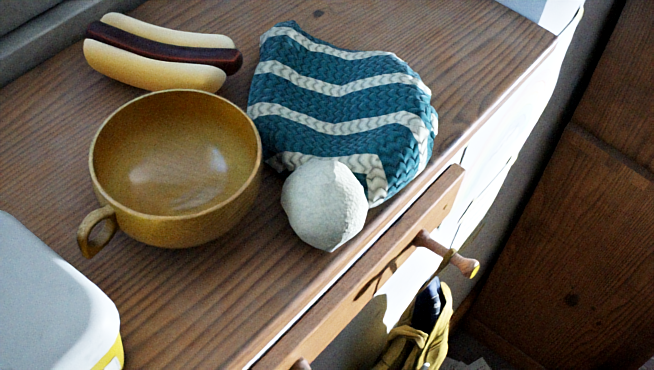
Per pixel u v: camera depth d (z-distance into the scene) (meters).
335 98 0.558
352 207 0.454
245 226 0.503
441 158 0.567
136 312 0.450
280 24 0.602
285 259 0.489
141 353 0.431
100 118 0.558
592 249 1.399
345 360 0.902
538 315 1.657
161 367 0.427
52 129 0.546
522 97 0.843
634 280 1.363
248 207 0.457
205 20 0.651
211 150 0.519
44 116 0.554
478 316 1.837
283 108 0.533
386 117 0.517
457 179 0.721
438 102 0.607
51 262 0.381
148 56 0.562
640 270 1.336
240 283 0.473
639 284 1.360
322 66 0.579
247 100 0.586
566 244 1.445
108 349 0.371
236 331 0.449
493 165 0.945
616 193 1.267
